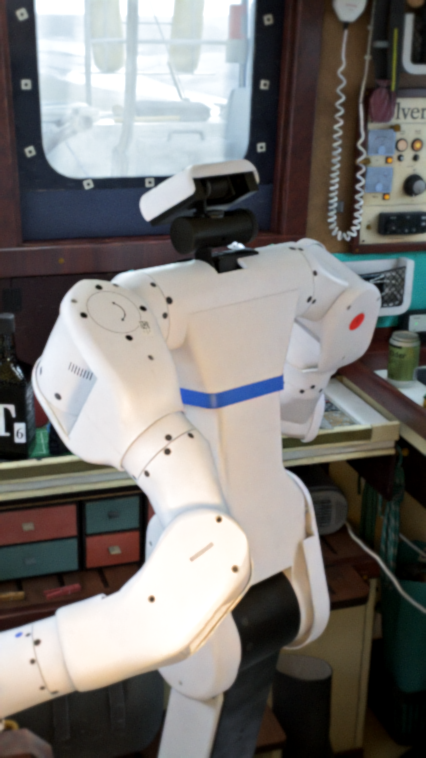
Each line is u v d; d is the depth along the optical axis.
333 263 1.422
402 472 2.176
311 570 1.387
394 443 2.110
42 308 2.077
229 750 1.462
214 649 1.275
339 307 1.375
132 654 0.968
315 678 2.157
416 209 2.267
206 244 1.236
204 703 1.408
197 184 1.204
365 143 2.170
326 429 2.022
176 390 1.075
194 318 1.195
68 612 0.998
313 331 1.427
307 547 1.382
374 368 2.301
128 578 2.061
